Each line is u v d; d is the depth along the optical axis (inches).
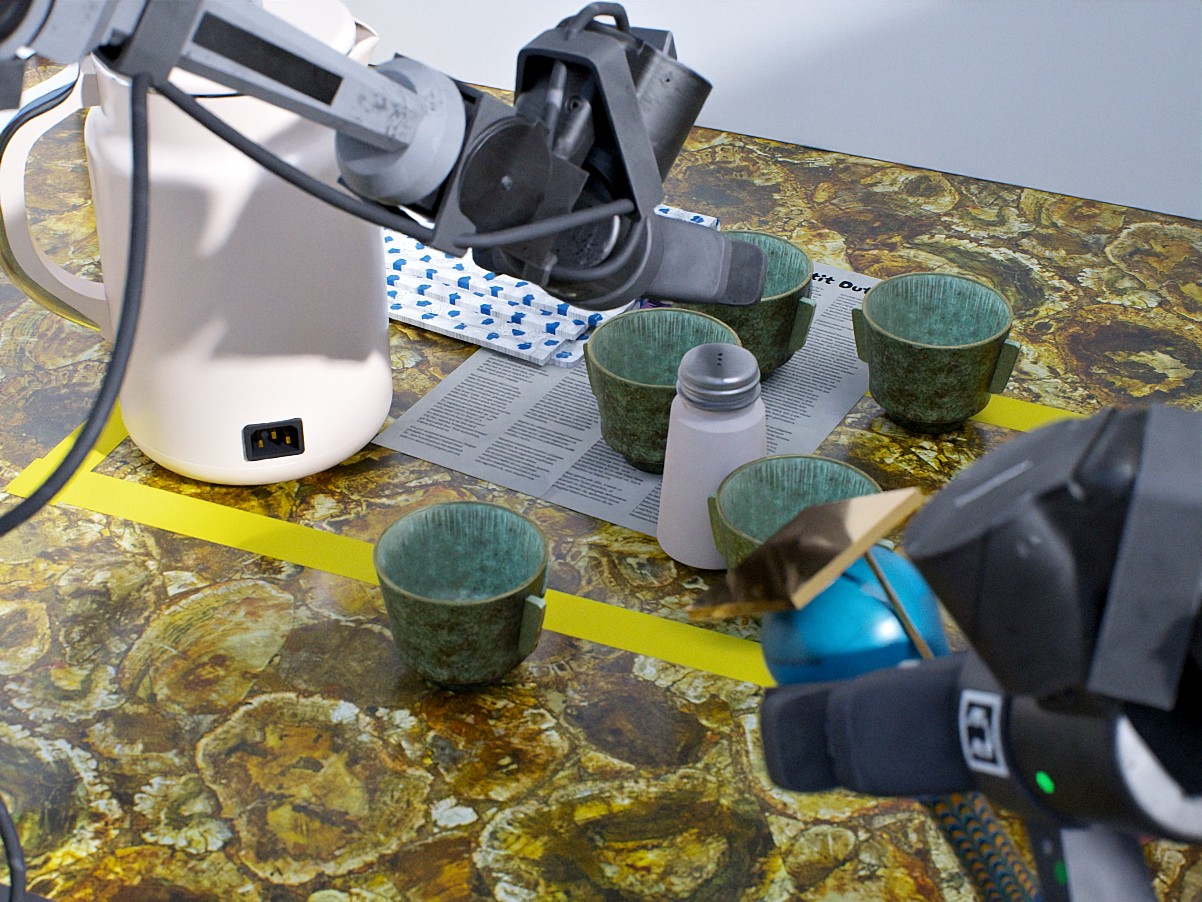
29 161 60.22
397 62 35.74
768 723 27.19
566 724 41.96
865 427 49.98
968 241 56.77
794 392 51.09
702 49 60.69
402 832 39.64
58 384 51.35
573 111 37.71
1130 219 57.71
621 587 45.31
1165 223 57.54
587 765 41.05
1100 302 54.36
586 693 42.67
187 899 38.32
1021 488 22.90
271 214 44.14
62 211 57.98
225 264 44.52
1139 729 23.26
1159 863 39.05
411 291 54.05
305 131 44.05
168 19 30.81
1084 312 53.98
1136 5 55.44
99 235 46.14
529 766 41.03
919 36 58.07
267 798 40.34
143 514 47.28
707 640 43.94
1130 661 22.62
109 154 44.33
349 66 33.67
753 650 43.70
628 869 38.91
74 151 60.69
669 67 38.31
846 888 38.56
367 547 46.36
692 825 39.79
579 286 39.21
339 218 45.15
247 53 32.10
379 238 46.93
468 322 52.93
